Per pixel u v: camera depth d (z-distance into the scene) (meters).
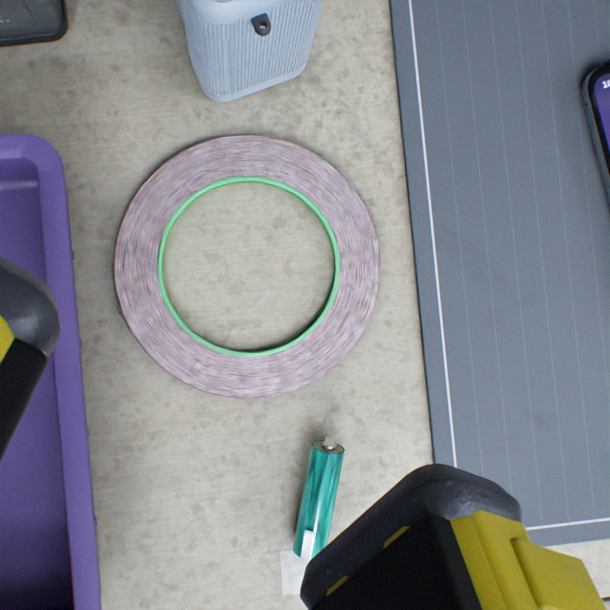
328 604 0.073
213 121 0.334
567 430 0.341
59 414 0.285
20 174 0.312
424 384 0.338
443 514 0.067
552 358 0.341
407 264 0.340
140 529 0.325
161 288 0.325
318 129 0.338
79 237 0.327
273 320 0.333
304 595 0.077
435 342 0.336
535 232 0.342
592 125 0.341
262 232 0.334
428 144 0.339
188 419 0.328
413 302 0.339
